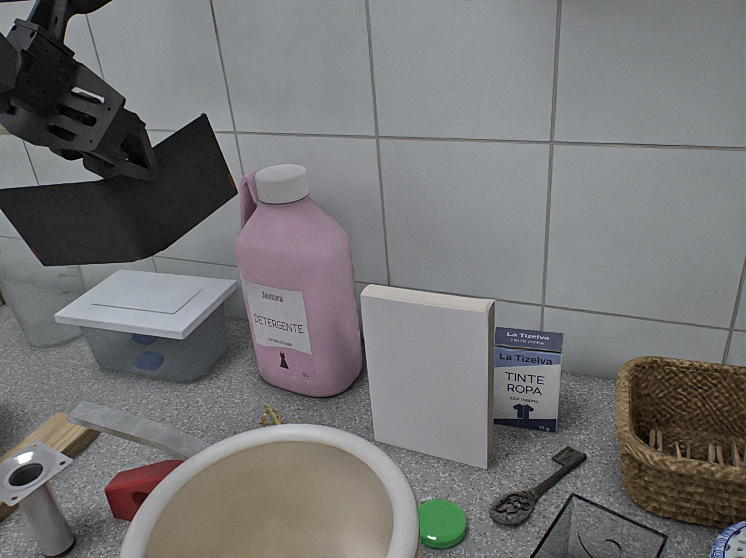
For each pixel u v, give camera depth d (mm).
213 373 839
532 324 769
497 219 722
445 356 601
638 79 598
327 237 696
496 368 669
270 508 517
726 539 493
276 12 710
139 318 786
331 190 792
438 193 736
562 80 625
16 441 747
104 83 417
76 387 836
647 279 686
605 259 694
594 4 584
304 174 688
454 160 709
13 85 381
